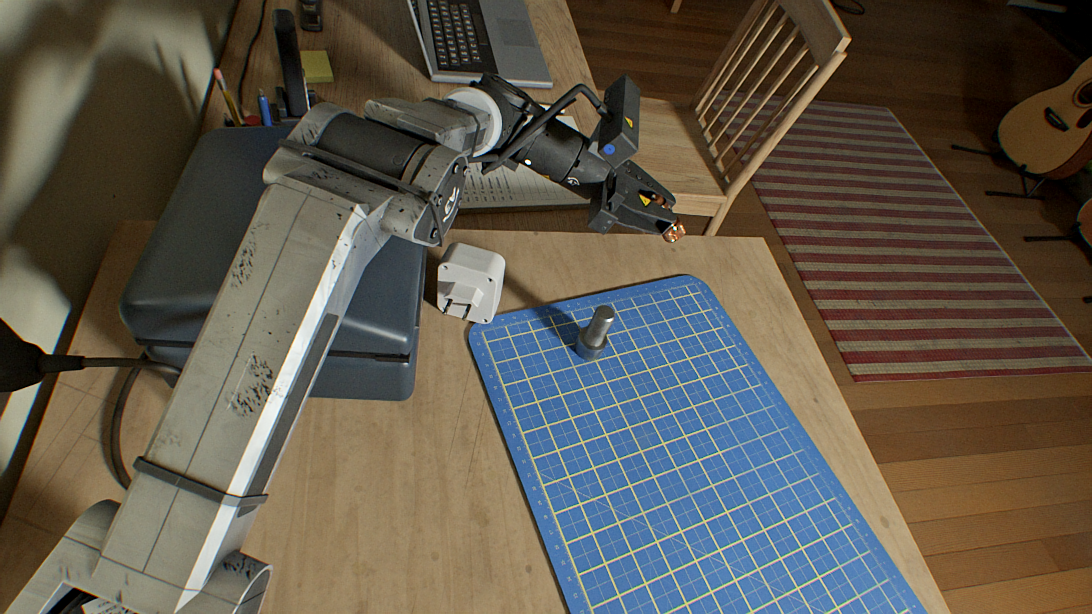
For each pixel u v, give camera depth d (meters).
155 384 0.473
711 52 2.851
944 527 1.513
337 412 0.490
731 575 0.472
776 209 2.181
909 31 3.549
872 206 2.323
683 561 0.471
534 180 0.867
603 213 0.549
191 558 0.259
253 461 0.268
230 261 0.382
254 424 0.266
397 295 0.433
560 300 0.613
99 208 0.555
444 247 0.624
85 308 0.500
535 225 0.828
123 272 0.528
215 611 0.260
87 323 0.492
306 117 0.326
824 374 0.626
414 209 0.309
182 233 0.398
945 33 3.653
